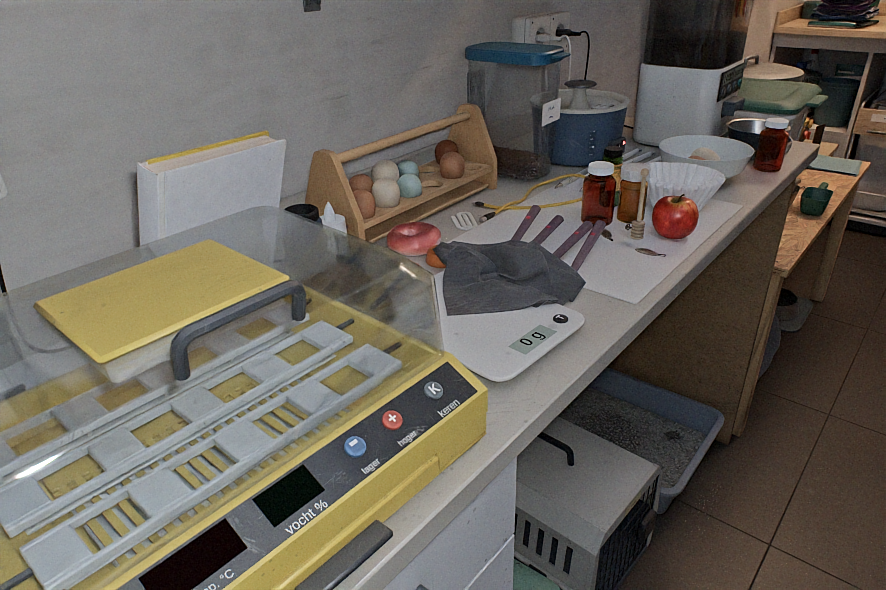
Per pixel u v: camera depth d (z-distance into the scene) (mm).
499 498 657
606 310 792
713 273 1632
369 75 1108
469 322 742
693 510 1613
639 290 828
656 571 1462
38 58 720
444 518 533
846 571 1448
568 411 1889
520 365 664
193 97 874
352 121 1109
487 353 685
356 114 1112
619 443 1750
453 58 1265
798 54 3312
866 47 2731
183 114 870
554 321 738
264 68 945
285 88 984
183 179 591
